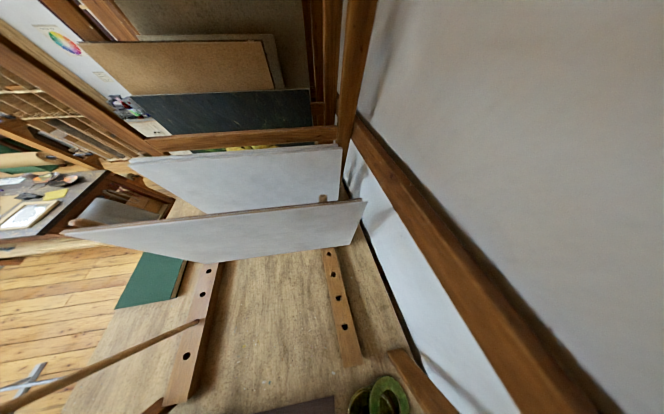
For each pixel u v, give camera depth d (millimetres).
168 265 452
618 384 100
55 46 1617
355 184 586
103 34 303
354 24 216
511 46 118
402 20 214
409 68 219
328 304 408
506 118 129
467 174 169
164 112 407
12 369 1101
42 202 1021
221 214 231
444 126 185
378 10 259
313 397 308
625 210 87
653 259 82
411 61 213
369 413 293
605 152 90
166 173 328
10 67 210
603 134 89
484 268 171
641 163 81
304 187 441
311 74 710
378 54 284
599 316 103
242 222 249
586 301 107
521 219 132
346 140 424
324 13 311
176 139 349
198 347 333
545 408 112
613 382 102
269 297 418
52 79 227
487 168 150
